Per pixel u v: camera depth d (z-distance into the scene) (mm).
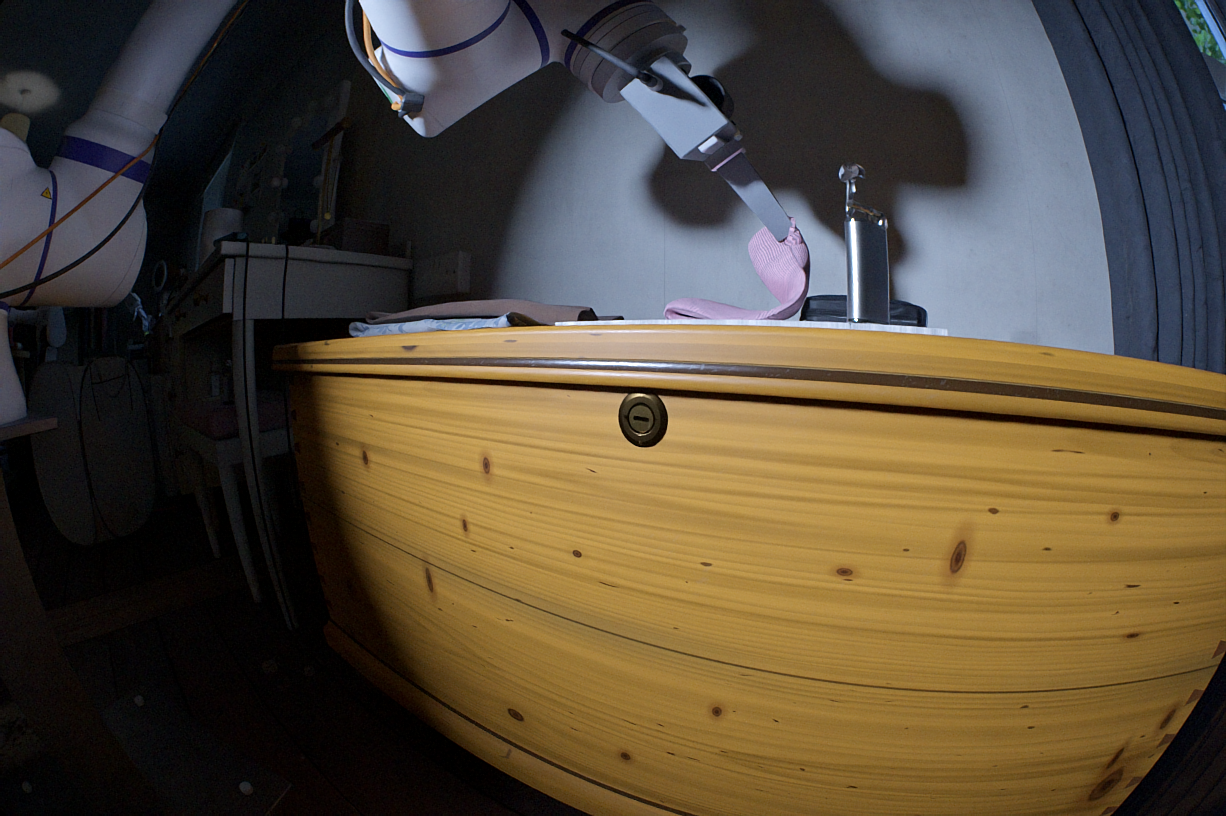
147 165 258
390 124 935
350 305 764
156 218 2745
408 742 467
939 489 185
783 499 226
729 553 243
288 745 382
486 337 283
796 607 227
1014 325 427
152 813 142
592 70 285
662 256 652
